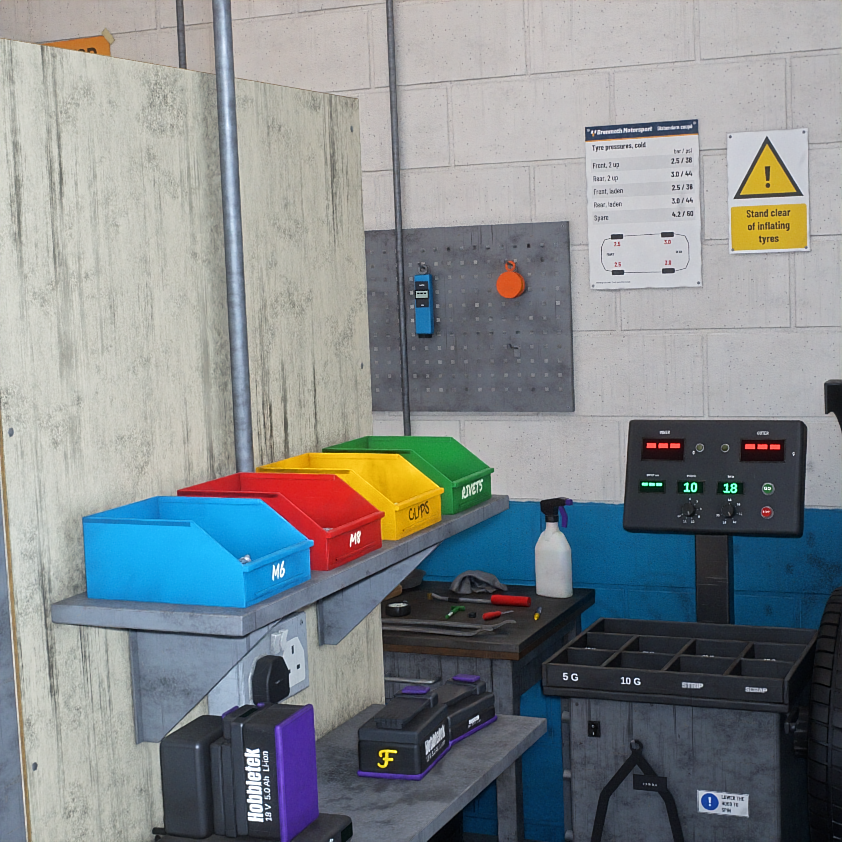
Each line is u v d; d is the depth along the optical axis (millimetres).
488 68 4115
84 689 1449
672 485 3676
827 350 3848
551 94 4055
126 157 1509
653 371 4029
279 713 1491
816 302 3845
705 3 3872
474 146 4155
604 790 3346
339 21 4269
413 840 1555
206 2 4426
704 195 3926
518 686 3668
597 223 4040
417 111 4208
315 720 1882
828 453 3875
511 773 3655
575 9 4005
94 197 1461
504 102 4108
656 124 3950
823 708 3102
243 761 1470
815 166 3810
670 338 4002
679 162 3938
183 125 1604
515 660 3648
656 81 3942
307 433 1860
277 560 1403
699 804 3302
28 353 1372
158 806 1565
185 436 1610
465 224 4190
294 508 1503
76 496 1438
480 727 1891
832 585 3907
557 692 3349
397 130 4213
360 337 1993
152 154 1551
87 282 1452
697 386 3988
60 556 1415
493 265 4149
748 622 4003
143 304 1538
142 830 1538
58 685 1413
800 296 3859
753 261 3897
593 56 4000
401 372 4282
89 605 1385
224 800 1486
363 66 4256
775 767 3229
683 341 3989
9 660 1317
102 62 1472
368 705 2019
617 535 4117
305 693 1858
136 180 1526
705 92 3897
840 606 3255
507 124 4112
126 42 4545
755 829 3260
